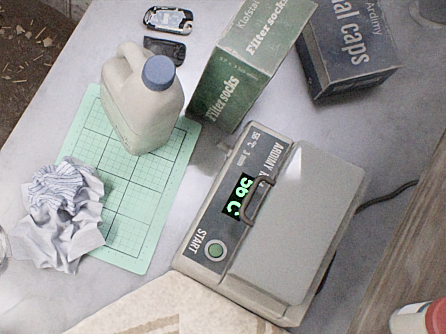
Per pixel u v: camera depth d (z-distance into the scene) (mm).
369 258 892
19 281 868
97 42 950
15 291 865
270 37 740
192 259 807
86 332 847
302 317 797
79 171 879
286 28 743
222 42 737
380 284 480
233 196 826
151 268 878
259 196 828
